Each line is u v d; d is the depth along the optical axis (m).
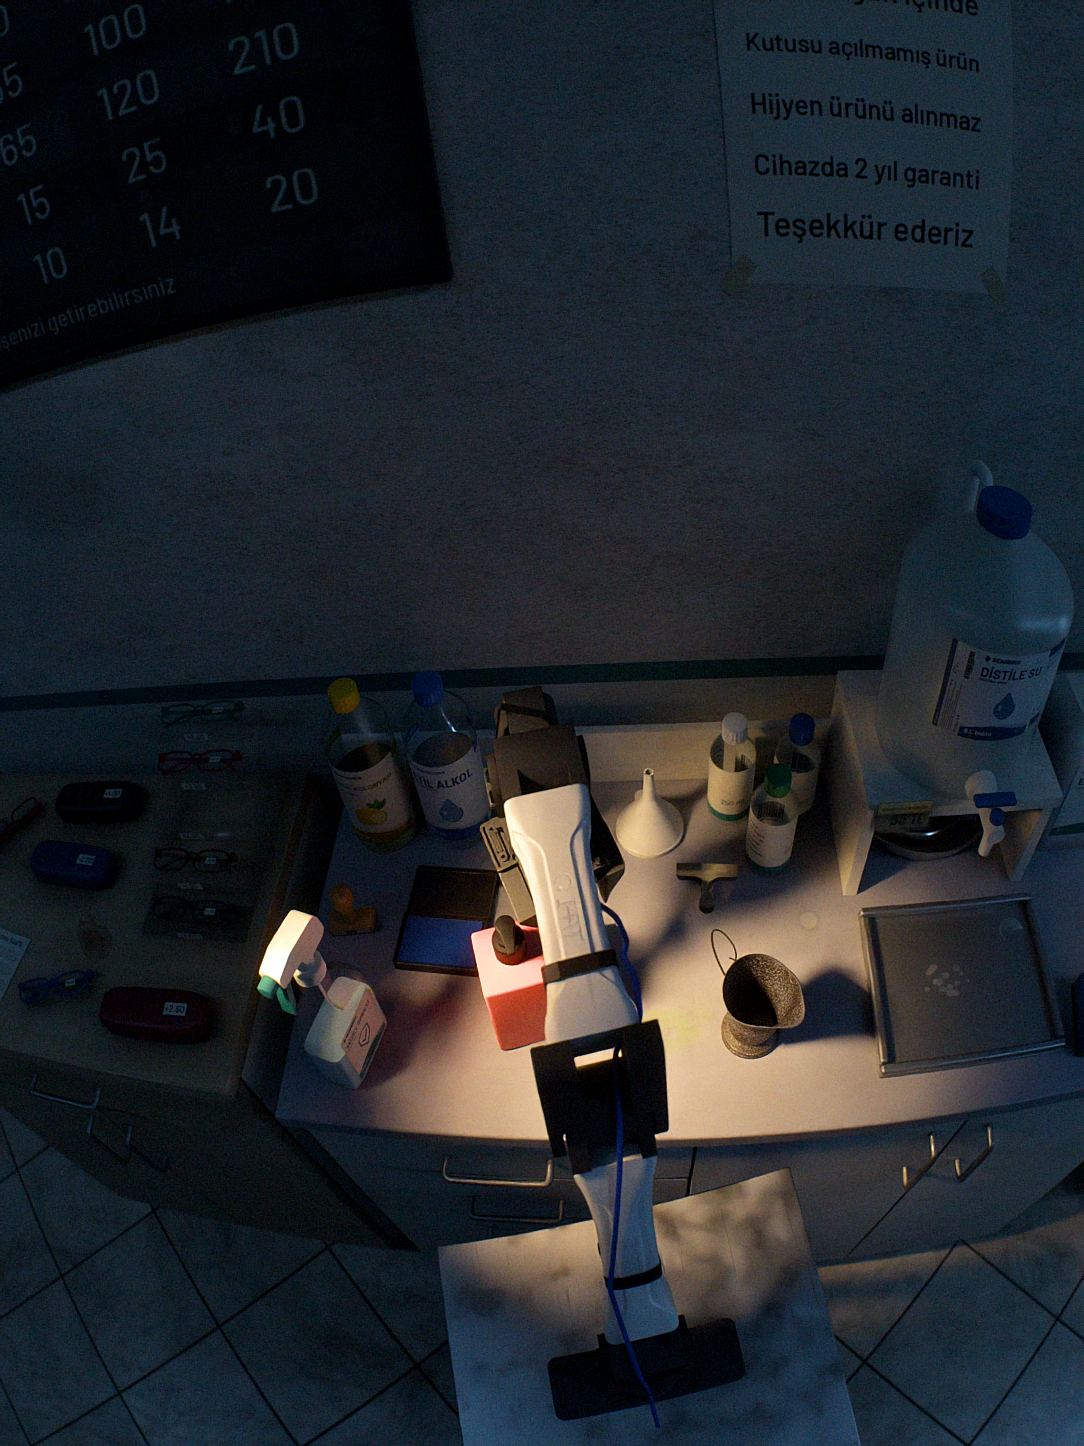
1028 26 0.516
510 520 0.975
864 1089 0.856
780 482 0.909
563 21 0.601
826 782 1.134
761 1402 0.678
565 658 1.107
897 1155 0.936
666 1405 0.694
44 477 0.961
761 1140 0.855
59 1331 1.437
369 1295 1.519
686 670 1.103
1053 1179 1.084
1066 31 0.505
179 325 0.809
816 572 0.983
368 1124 0.909
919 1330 1.297
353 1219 1.346
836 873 1.050
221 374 0.866
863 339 0.782
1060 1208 1.382
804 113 0.633
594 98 0.651
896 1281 1.382
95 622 1.123
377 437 0.914
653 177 0.699
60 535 1.022
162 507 0.988
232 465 0.945
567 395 0.865
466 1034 0.975
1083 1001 0.830
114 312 0.803
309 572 1.044
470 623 1.081
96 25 0.577
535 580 1.029
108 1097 1.070
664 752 1.153
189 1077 0.942
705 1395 0.695
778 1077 0.885
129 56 0.606
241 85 0.639
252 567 1.044
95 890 1.151
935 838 1.058
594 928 0.605
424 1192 1.111
